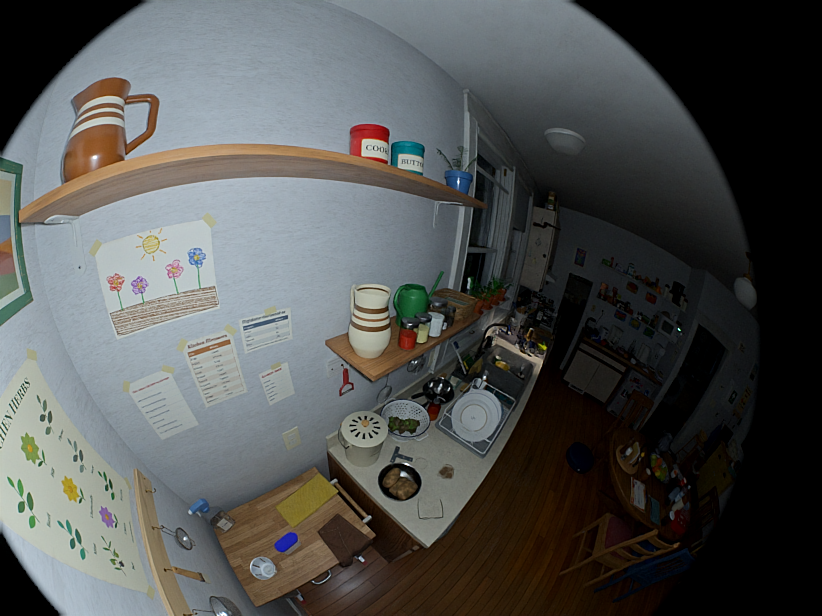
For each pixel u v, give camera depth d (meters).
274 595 0.445
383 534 0.933
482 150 1.044
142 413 0.422
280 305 0.606
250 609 0.373
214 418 0.593
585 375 2.412
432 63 0.437
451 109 0.628
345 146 0.494
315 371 0.799
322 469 1.136
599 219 1.870
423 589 0.909
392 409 1.199
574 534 0.912
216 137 0.297
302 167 0.364
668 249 0.903
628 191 0.680
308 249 0.587
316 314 0.701
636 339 1.842
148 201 0.275
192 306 0.442
